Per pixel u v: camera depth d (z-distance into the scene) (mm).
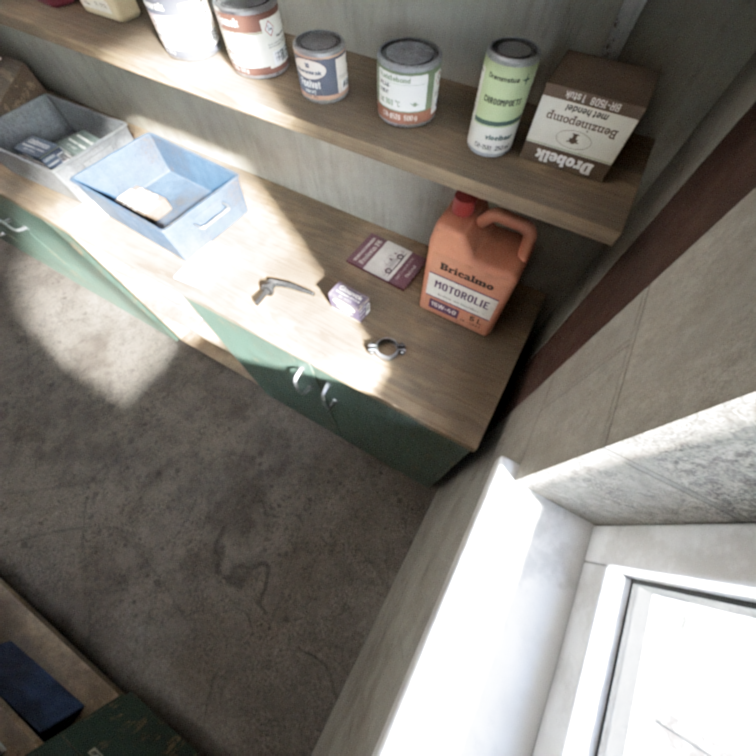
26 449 1559
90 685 1109
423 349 776
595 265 670
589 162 443
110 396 1679
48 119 1077
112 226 947
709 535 283
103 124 1028
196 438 1588
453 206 602
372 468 1533
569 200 440
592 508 405
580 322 565
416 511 1453
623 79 403
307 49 490
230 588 1323
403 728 360
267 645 1245
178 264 886
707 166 373
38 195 1002
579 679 341
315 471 1525
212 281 860
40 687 1061
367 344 781
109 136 954
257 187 1026
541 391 581
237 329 917
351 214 977
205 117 968
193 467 1528
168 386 1706
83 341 1820
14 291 1967
